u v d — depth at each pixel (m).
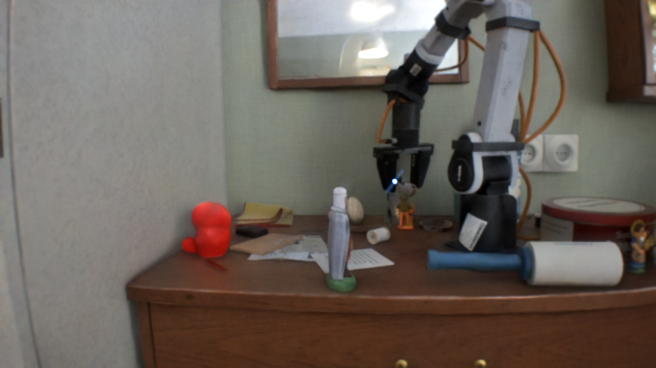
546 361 0.395
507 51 0.469
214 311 0.439
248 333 0.436
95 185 0.423
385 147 0.717
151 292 0.435
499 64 0.475
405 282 0.438
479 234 0.522
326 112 0.845
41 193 0.339
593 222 0.457
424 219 0.724
